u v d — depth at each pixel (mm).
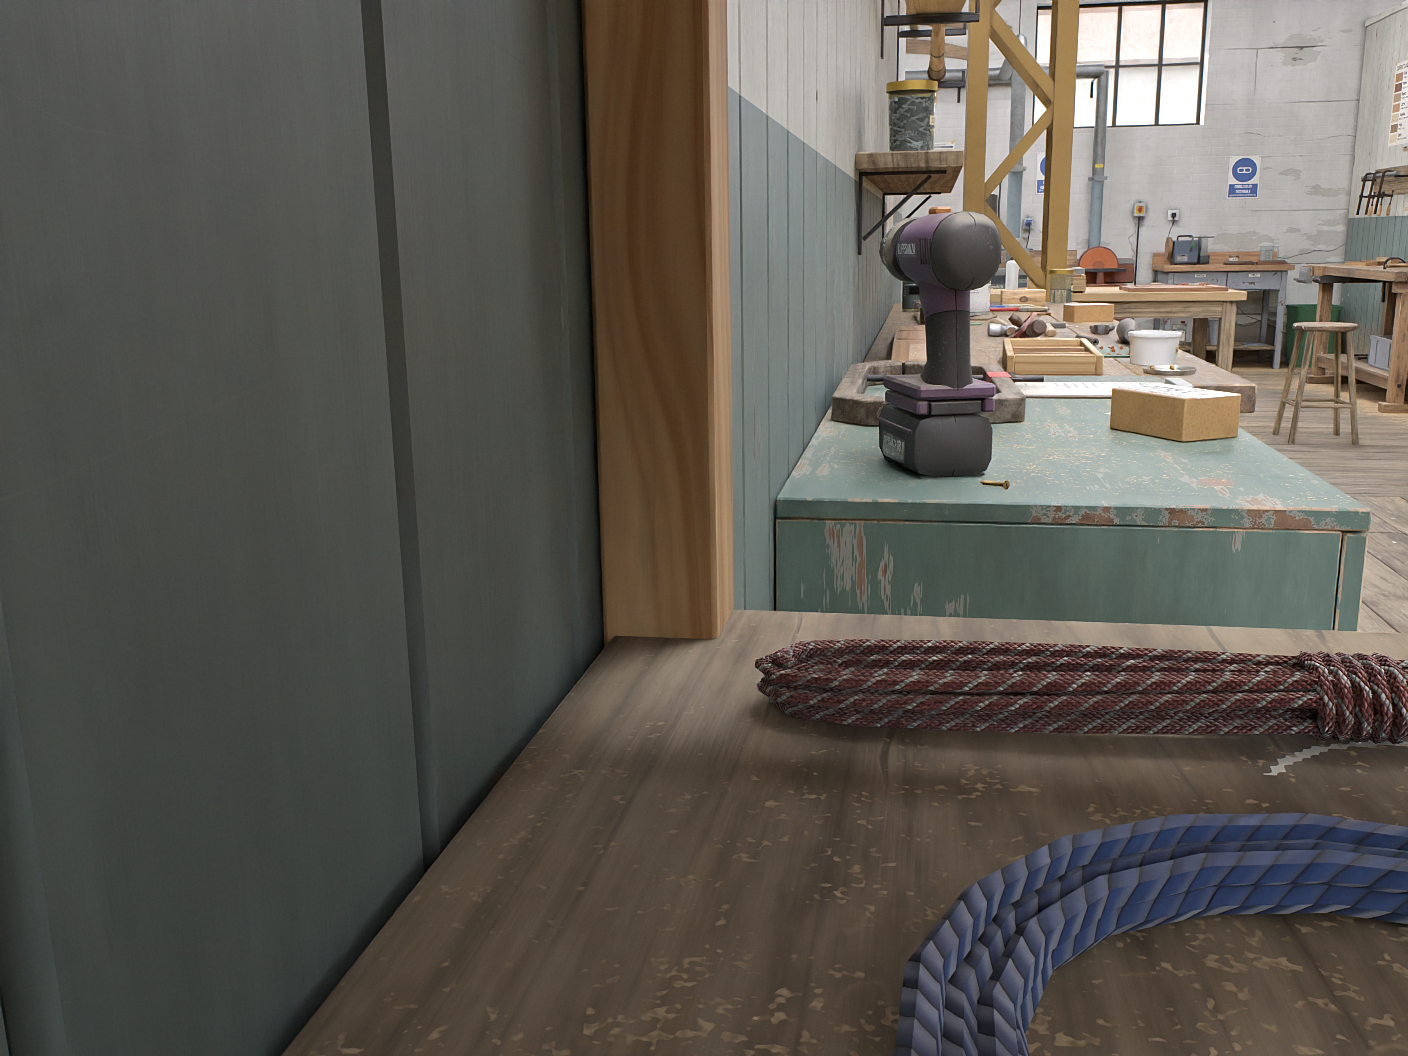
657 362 459
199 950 221
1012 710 373
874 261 2813
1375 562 4280
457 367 335
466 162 338
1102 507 994
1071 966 262
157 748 207
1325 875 272
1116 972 259
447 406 329
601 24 435
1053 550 1008
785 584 1053
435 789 327
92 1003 192
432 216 316
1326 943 269
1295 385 9191
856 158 1995
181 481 212
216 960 226
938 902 288
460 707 344
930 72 3918
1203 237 10332
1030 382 1782
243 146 229
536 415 404
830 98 1518
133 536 200
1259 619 993
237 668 231
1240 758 363
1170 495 1021
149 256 202
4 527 172
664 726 394
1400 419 7474
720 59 456
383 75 287
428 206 314
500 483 372
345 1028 245
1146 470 1130
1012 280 6758
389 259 296
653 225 448
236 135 226
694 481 467
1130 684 369
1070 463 1170
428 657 320
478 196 348
